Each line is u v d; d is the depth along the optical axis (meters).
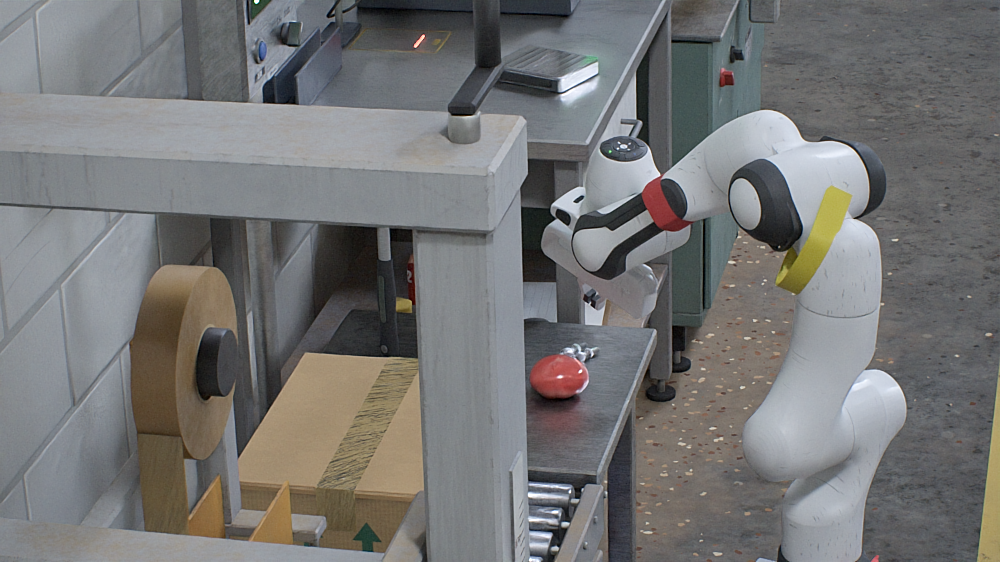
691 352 5.529
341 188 2.237
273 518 2.893
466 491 2.341
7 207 3.621
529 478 3.742
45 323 3.787
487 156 2.231
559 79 4.341
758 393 5.339
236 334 2.784
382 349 4.087
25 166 2.295
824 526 3.517
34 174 2.296
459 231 2.234
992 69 7.155
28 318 3.724
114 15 3.976
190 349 2.639
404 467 3.332
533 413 3.893
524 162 2.325
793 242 3.370
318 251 5.158
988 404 5.260
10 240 3.639
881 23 7.548
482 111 4.282
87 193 2.292
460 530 2.359
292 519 2.994
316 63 4.346
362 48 4.600
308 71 4.304
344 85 4.420
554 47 4.575
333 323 4.985
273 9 3.824
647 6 4.780
